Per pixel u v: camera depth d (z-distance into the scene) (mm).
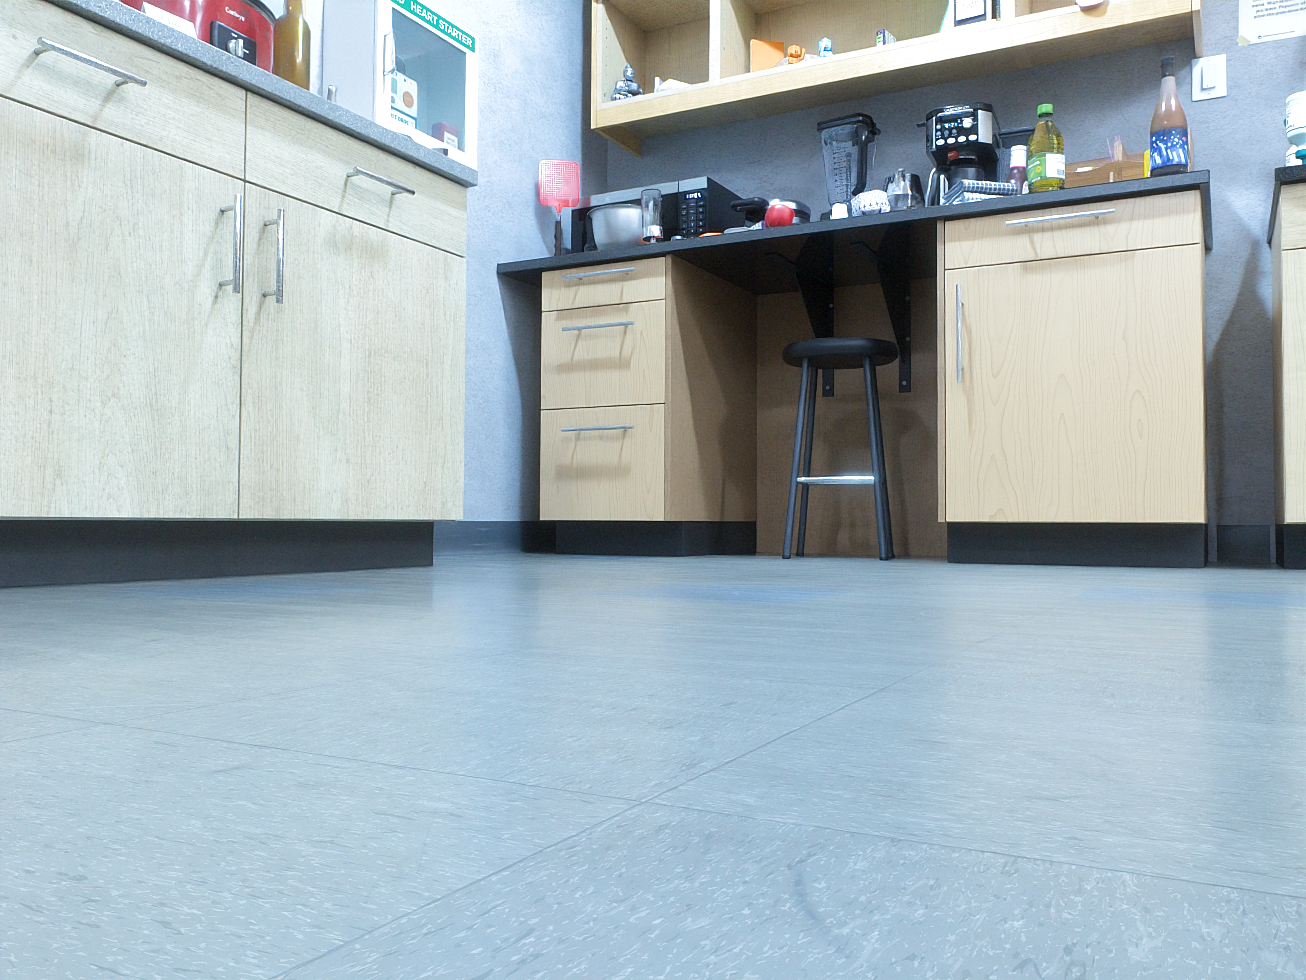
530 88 3551
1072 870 317
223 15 1968
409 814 374
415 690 647
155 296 1728
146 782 417
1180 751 485
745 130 3728
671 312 3105
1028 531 2704
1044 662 793
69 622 1058
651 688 659
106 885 300
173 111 1762
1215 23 3049
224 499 1842
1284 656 837
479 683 676
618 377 3177
